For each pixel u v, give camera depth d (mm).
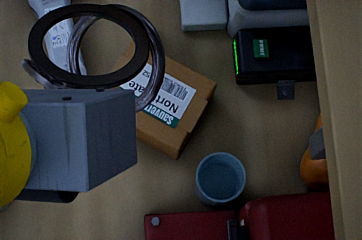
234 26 951
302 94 980
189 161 949
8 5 994
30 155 409
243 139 960
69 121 417
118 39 988
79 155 418
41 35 588
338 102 429
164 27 996
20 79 967
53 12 610
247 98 975
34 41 582
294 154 958
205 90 912
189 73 917
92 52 982
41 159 426
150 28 619
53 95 466
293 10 903
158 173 943
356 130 425
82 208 927
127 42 988
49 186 427
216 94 974
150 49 622
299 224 763
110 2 1002
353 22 443
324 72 436
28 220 920
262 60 926
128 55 919
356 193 415
